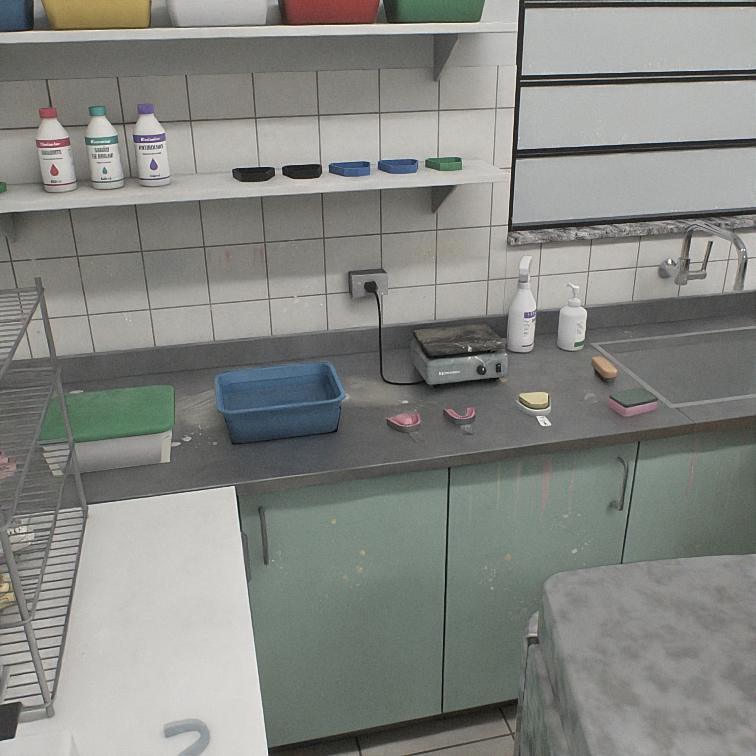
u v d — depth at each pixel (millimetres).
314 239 2006
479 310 2196
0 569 1321
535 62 2029
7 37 1483
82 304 1940
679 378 2289
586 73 2071
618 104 2126
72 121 1767
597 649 1014
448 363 1906
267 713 1862
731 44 2129
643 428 1740
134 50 1744
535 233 2148
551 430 1737
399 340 2157
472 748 2024
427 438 1712
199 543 1381
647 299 2306
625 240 2210
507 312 2218
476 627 1901
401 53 1876
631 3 2018
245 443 1702
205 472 1596
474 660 1946
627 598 1101
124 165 1830
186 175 1849
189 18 1575
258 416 1667
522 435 1718
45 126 1642
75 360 1975
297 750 2025
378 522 1707
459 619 1878
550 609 1085
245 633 1178
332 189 1743
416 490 1695
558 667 1023
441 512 1734
